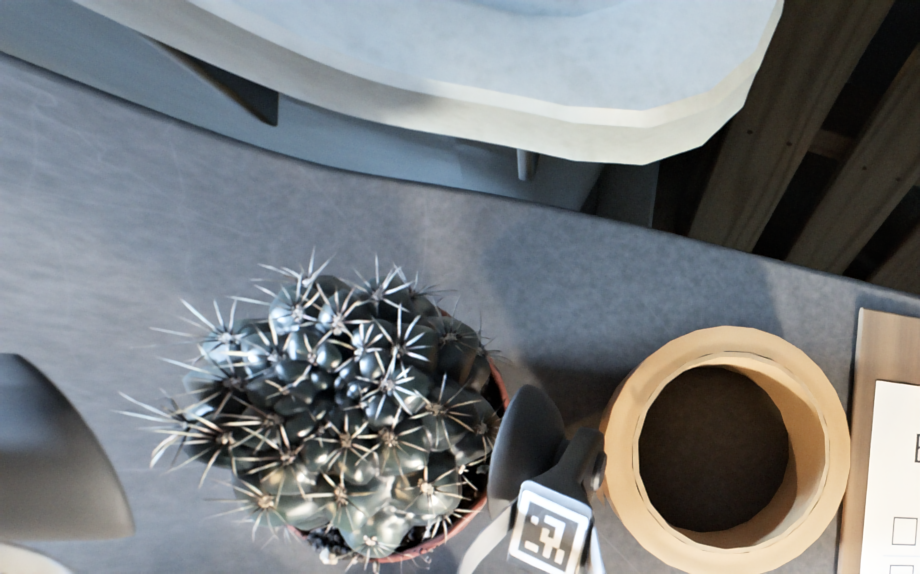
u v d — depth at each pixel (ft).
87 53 1.042
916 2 2.455
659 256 0.979
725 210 2.697
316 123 1.027
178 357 0.742
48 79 0.732
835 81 2.103
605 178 1.900
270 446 0.507
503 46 0.685
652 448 0.979
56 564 0.379
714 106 0.799
